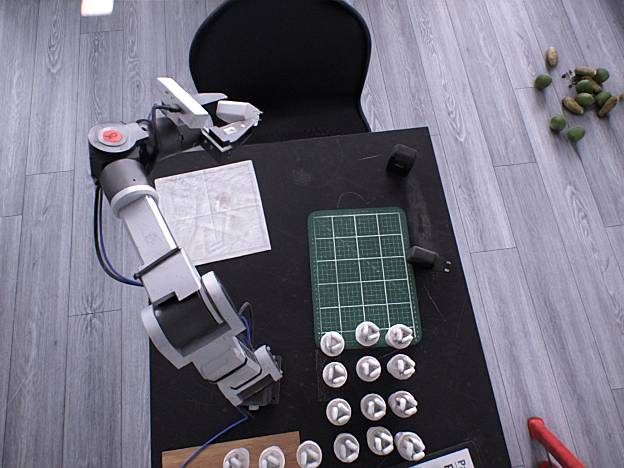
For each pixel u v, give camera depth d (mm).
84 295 1638
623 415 1562
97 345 1582
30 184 1772
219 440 831
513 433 1532
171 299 501
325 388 867
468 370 886
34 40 1996
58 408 1512
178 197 984
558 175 1859
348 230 969
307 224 975
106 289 1647
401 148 937
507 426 1539
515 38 2085
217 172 1007
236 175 1006
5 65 1948
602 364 1616
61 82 1929
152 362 872
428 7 2129
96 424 1500
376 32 2071
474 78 2004
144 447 1482
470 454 834
